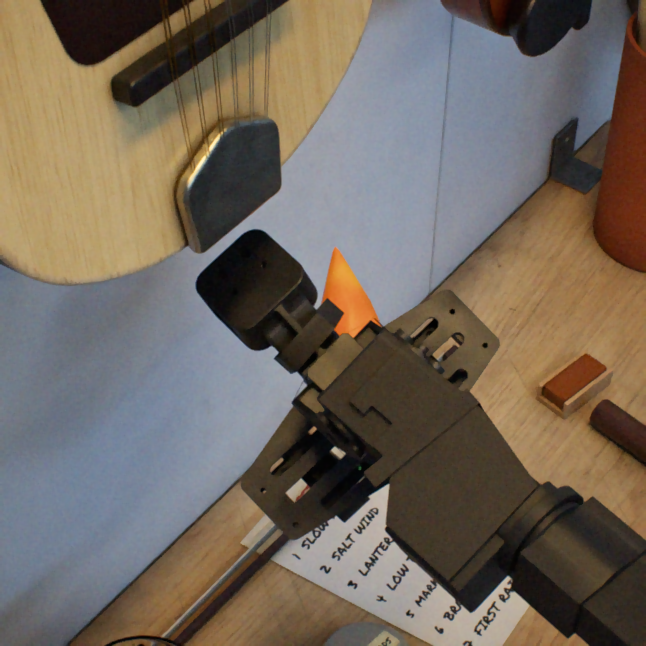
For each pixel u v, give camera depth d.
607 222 1.404
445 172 1.300
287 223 1.113
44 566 1.042
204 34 0.641
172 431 1.108
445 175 1.302
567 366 1.297
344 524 1.196
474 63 1.253
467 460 0.665
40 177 0.608
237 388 1.161
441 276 1.391
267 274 0.793
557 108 1.446
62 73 0.598
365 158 1.169
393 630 1.100
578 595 0.626
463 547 0.649
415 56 1.162
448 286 1.390
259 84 0.703
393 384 0.690
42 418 0.962
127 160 0.647
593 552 0.638
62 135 0.610
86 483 1.041
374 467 0.675
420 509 0.662
